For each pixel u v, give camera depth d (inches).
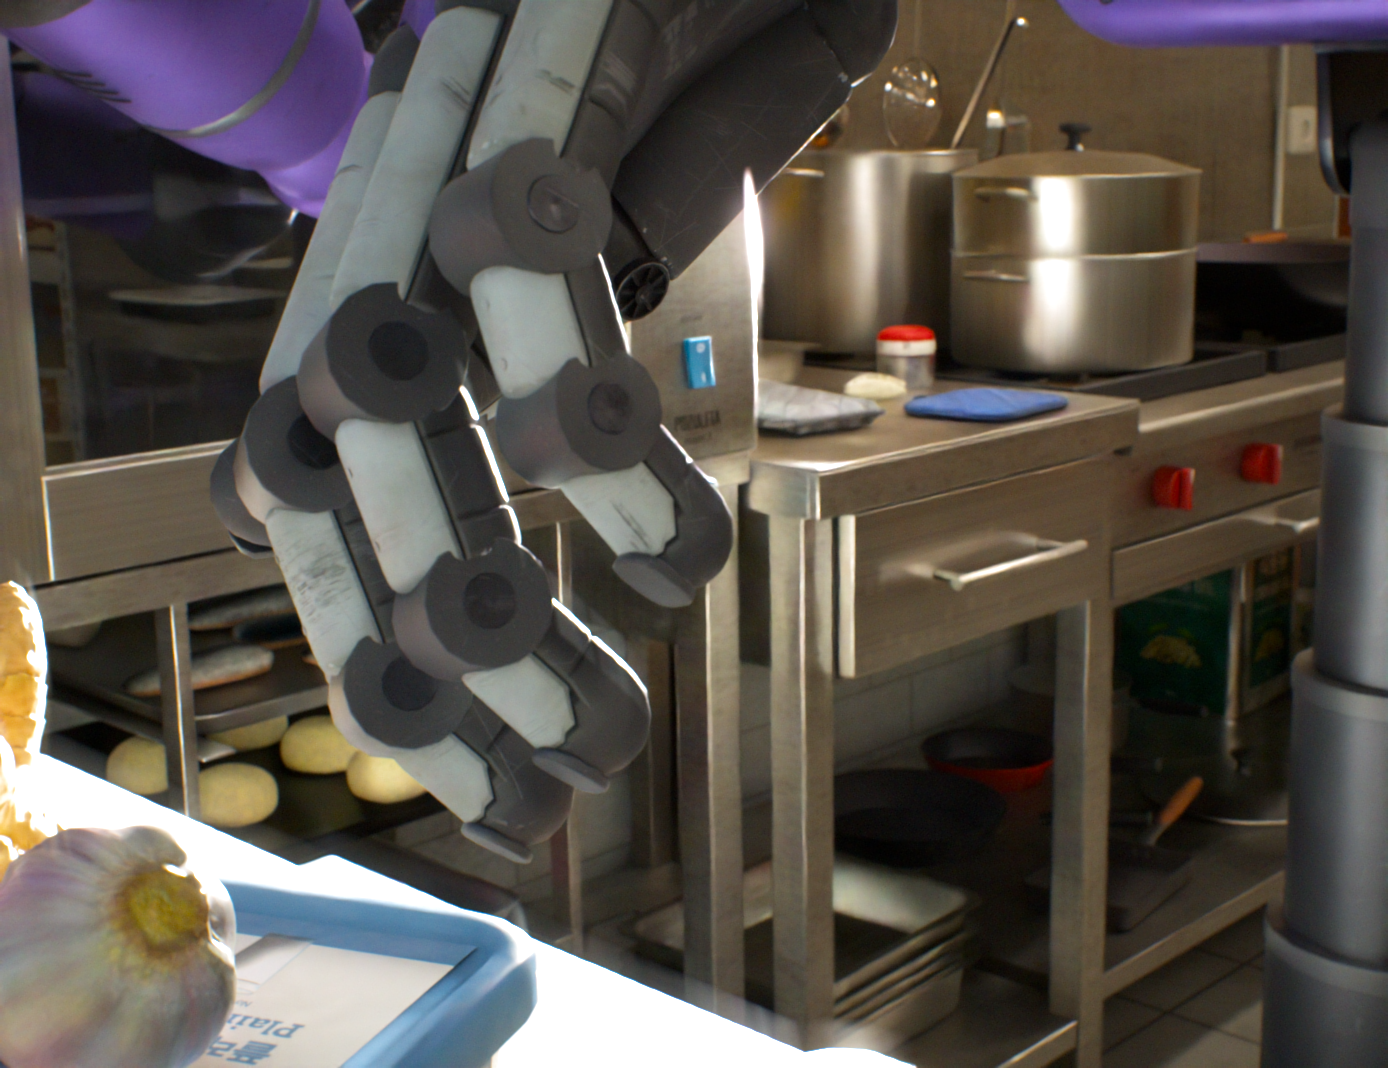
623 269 18.40
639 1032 25.02
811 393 73.50
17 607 25.90
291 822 61.68
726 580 66.46
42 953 14.70
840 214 92.52
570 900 64.71
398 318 13.96
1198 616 122.39
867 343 93.51
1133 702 113.26
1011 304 85.74
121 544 48.94
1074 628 79.49
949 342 94.89
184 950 15.30
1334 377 91.68
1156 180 84.13
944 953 81.85
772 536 66.42
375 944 18.36
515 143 13.17
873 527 66.91
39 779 26.62
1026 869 98.23
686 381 62.66
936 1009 82.16
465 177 13.40
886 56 108.93
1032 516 73.76
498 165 12.92
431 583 13.77
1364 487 48.45
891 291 93.01
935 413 73.93
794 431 70.34
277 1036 16.55
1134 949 88.71
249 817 60.91
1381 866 49.35
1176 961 105.75
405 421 13.86
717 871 68.13
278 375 15.23
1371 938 49.85
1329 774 49.99
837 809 105.85
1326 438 49.59
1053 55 120.29
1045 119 120.58
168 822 32.81
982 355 87.36
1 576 46.74
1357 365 48.83
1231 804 104.71
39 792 26.52
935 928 80.11
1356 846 49.67
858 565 66.60
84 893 15.12
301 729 65.95
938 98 112.74
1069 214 83.88
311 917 19.07
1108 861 98.58
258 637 63.46
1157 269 85.03
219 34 36.27
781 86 18.26
